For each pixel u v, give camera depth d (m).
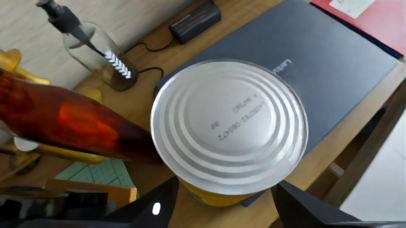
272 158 0.068
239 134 0.074
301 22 0.276
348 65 0.235
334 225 0.054
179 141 0.072
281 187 0.094
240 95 0.085
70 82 0.317
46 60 0.260
